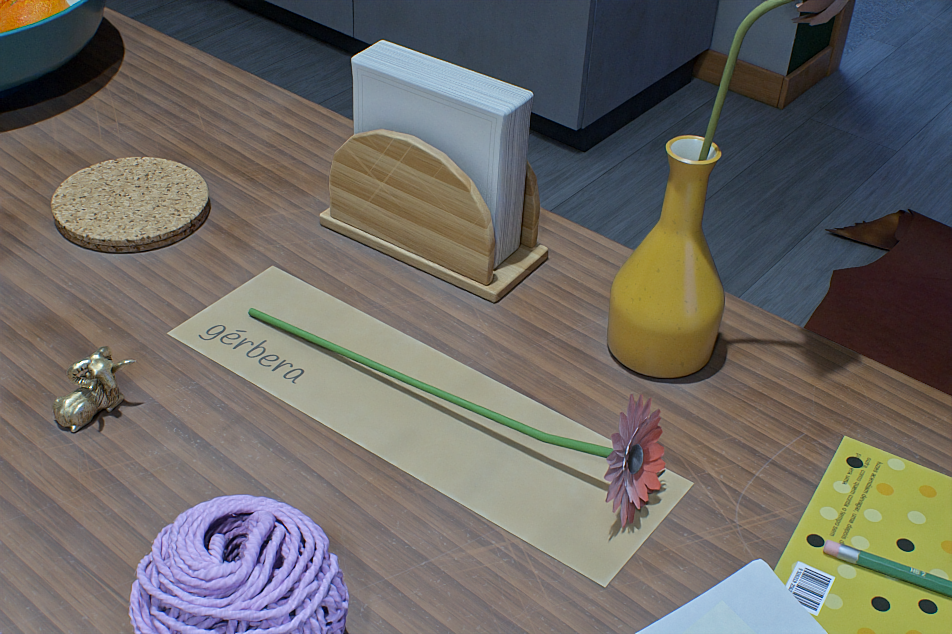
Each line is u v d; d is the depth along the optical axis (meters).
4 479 0.631
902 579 0.595
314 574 0.503
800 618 0.576
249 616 0.483
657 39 2.384
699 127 2.484
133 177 0.836
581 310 0.763
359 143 0.765
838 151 2.434
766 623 0.576
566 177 2.312
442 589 0.589
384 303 0.760
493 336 0.740
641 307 0.689
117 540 0.603
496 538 0.615
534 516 0.627
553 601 0.586
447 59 2.404
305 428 0.670
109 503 0.622
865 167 2.391
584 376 0.715
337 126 0.926
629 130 2.462
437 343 0.732
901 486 0.648
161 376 0.698
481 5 2.286
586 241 0.822
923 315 2.022
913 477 0.654
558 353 0.730
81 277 0.766
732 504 0.641
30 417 0.667
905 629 0.575
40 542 0.600
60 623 0.563
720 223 2.214
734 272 2.098
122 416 0.671
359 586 0.588
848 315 2.014
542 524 0.623
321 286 0.770
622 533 0.621
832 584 0.594
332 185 0.798
